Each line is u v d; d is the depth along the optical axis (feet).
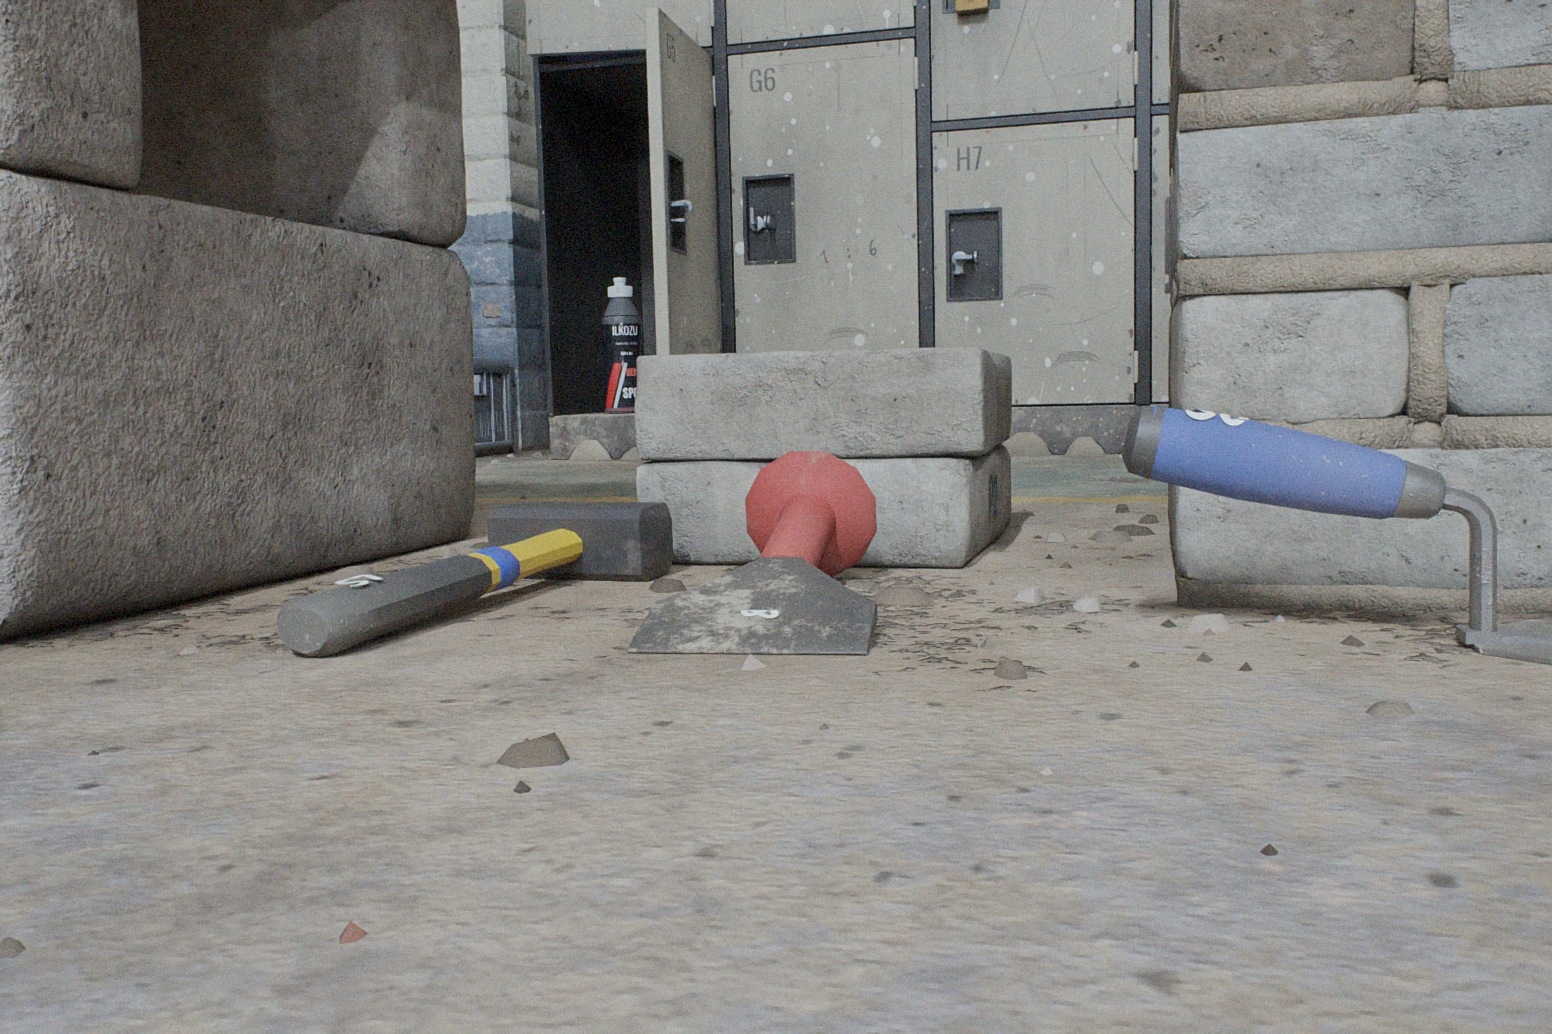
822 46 6.390
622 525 2.463
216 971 0.840
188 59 3.040
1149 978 0.798
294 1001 0.795
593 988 0.803
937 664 1.697
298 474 2.598
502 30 7.728
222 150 3.040
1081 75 6.069
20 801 1.210
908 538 2.554
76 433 2.060
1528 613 1.943
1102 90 6.050
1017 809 1.117
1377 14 1.914
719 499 2.657
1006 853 1.014
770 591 1.955
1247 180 1.985
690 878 0.979
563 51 6.566
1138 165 6.040
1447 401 1.952
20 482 1.959
